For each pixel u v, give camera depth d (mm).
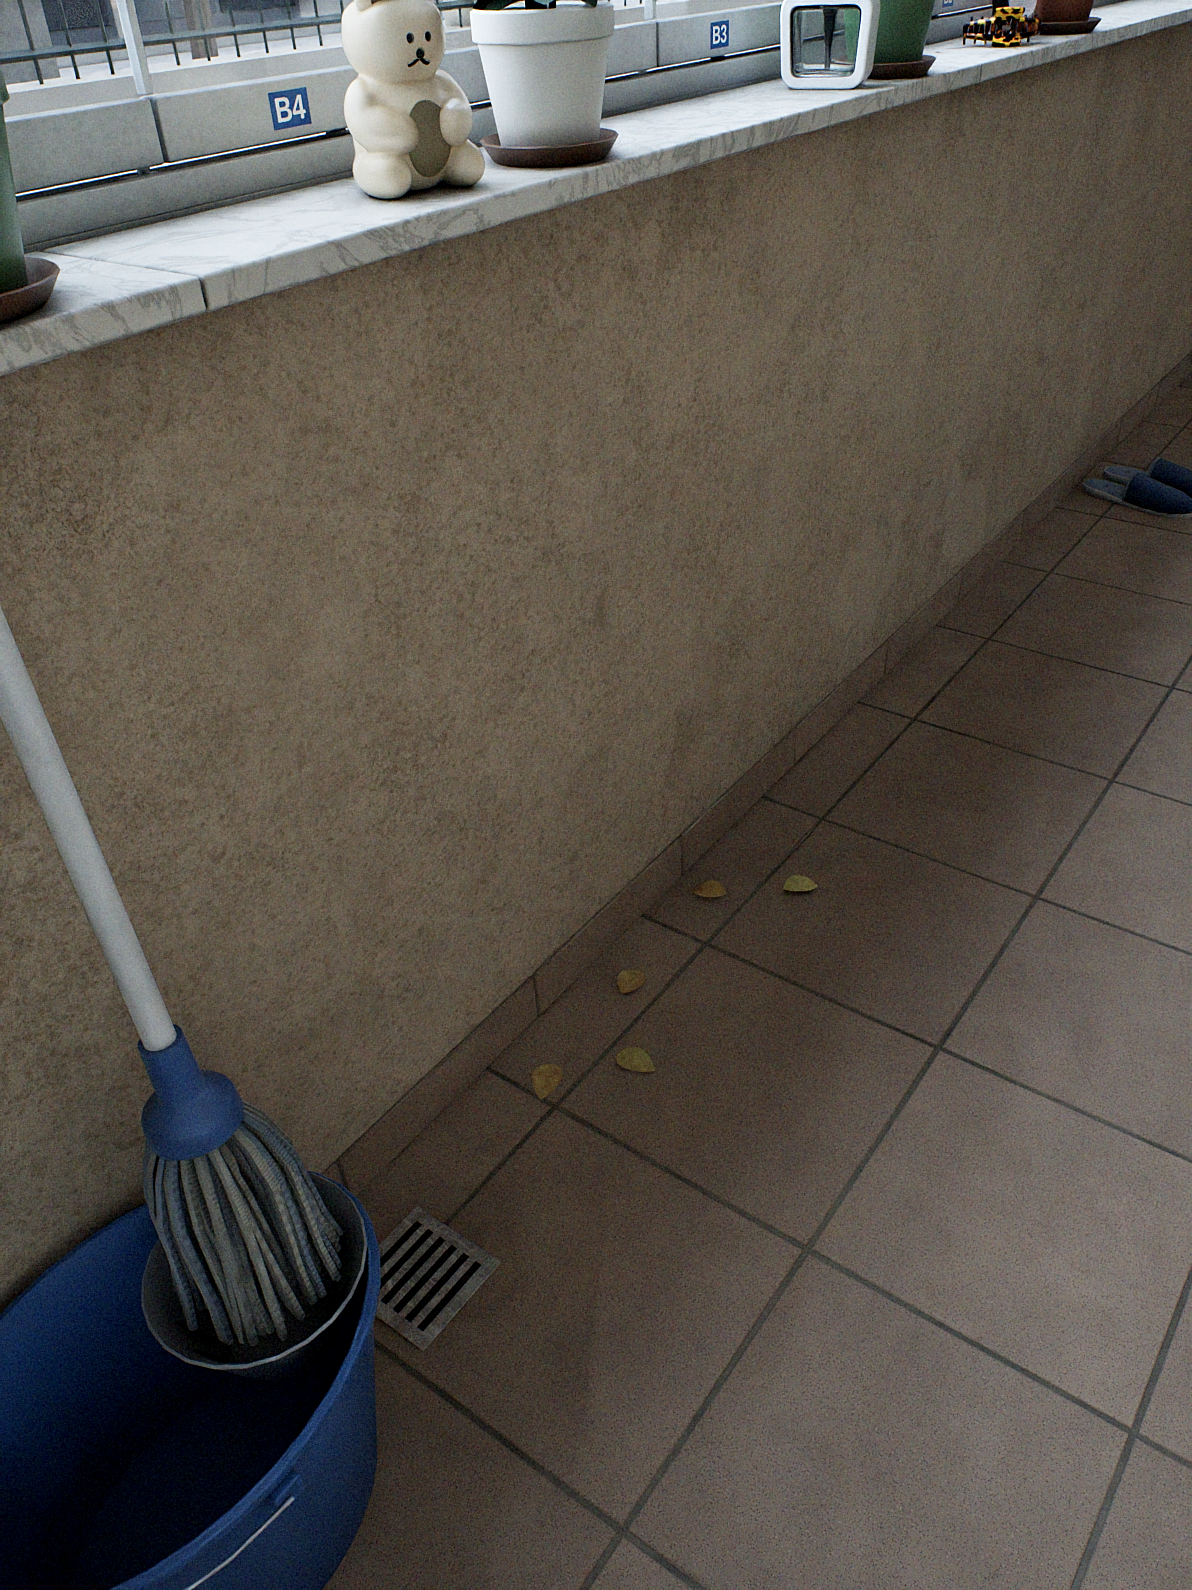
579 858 1504
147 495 844
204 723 951
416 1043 1341
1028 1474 1068
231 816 1006
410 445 1037
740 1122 1395
